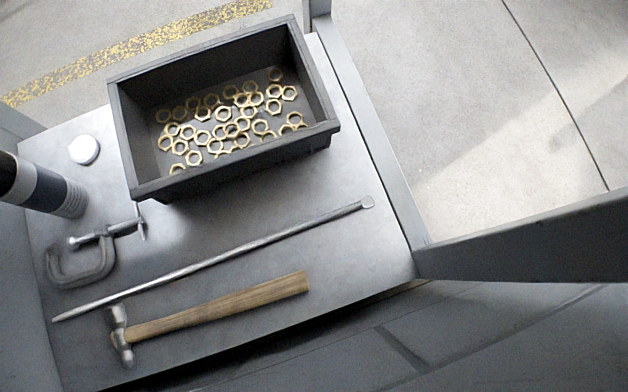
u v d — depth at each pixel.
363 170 0.541
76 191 0.506
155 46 0.823
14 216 0.508
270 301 0.485
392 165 0.548
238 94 0.554
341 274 0.508
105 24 0.843
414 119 0.773
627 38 0.826
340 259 0.513
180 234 0.523
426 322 0.383
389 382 0.252
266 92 0.560
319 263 0.512
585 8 0.844
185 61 0.485
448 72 0.798
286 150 0.465
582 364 0.160
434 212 0.729
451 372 0.225
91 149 0.541
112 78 0.470
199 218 0.528
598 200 0.170
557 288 0.303
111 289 0.507
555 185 0.738
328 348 0.437
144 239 0.522
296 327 0.684
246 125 0.549
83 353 0.487
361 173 0.540
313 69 0.468
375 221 0.524
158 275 0.511
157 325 0.475
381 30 0.824
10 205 0.506
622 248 0.149
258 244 0.509
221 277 0.509
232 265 0.513
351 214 0.527
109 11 0.852
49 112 0.791
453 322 0.340
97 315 0.499
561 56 0.809
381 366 0.292
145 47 0.823
